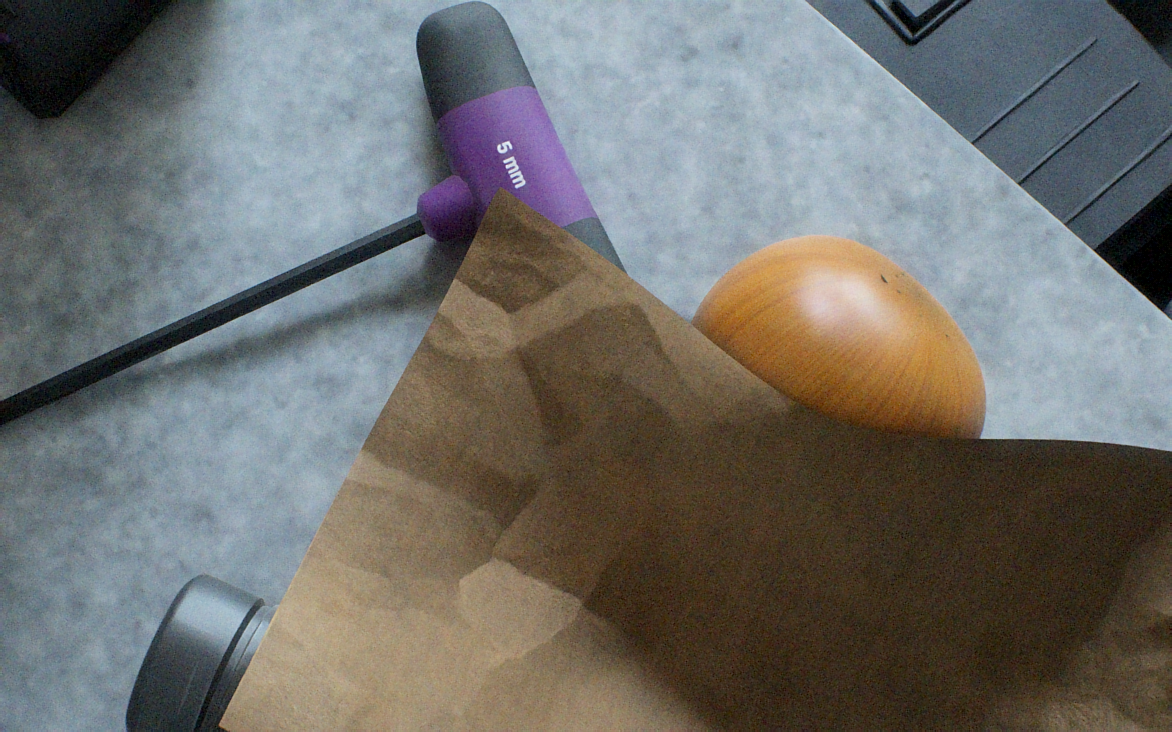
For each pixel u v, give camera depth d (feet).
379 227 2.348
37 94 2.331
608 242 2.278
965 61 4.472
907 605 2.190
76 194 2.359
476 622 2.216
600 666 2.226
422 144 2.367
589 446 2.191
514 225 2.204
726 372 2.091
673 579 2.202
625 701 2.214
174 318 2.328
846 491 2.092
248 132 2.372
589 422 2.186
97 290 2.335
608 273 2.160
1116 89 4.457
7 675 2.246
